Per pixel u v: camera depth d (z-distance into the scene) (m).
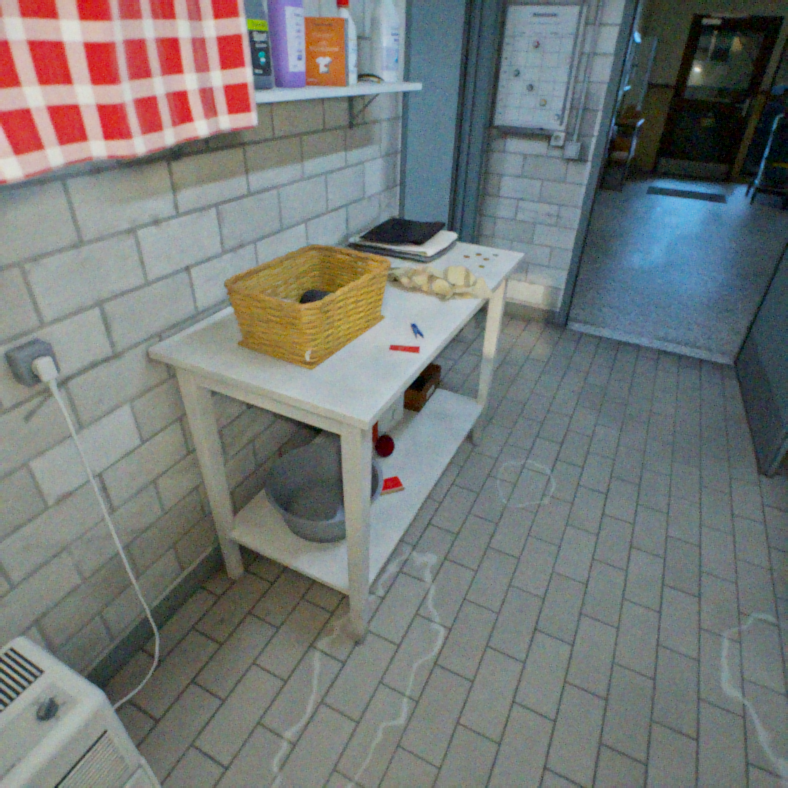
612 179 7.035
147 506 1.351
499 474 2.148
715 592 1.688
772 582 1.725
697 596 1.674
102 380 1.128
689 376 2.868
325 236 1.759
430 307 1.442
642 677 1.446
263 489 1.727
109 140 0.360
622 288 3.963
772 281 2.707
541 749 1.287
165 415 1.323
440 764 1.254
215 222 1.299
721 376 2.878
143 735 1.286
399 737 1.303
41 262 0.943
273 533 1.570
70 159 0.345
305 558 1.496
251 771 1.229
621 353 3.073
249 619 1.567
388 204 2.103
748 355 2.752
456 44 2.710
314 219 1.675
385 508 1.670
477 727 1.328
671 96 7.778
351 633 1.539
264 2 1.242
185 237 1.227
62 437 1.077
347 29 1.295
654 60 7.536
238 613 1.582
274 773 1.227
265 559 1.755
